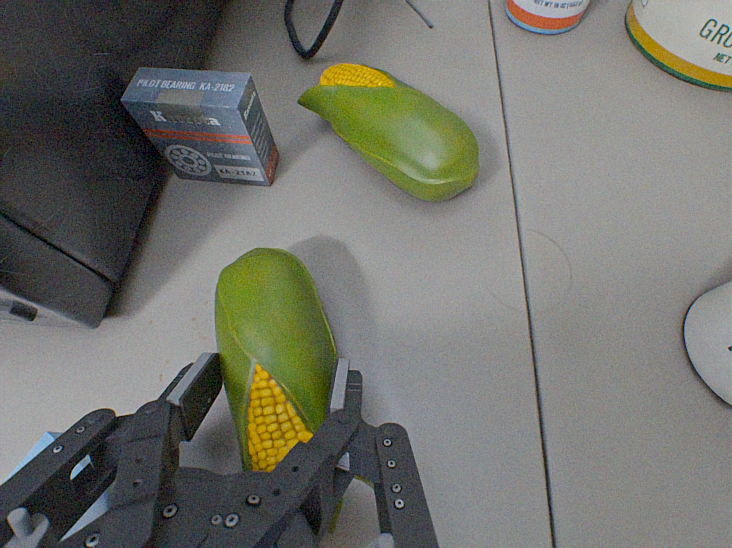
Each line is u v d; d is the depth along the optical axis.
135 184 0.249
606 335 0.230
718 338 0.198
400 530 0.102
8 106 0.161
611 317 0.235
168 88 0.224
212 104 0.217
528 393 0.218
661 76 0.324
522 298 0.242
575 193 0.274
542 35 0.350
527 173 0.283
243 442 0.165
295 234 0.266
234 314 0.179
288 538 0.100
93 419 0.134
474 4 0.372
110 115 0.223
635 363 0.223
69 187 0.197
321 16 0.370
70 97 0.194
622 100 0.313
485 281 0.247
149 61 0.256
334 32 0.359
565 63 0.333
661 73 0.325
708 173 0.279
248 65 0.343
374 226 0.267
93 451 0.135
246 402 0.166
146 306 0.246
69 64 0.192
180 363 0.230
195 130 0.237
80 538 0.097
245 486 0.115
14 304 0.184
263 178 0.274
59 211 0.191
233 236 0.267
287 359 0.171
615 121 0.303
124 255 0.242
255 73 0.338
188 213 0.276
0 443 0.213
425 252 0.257
